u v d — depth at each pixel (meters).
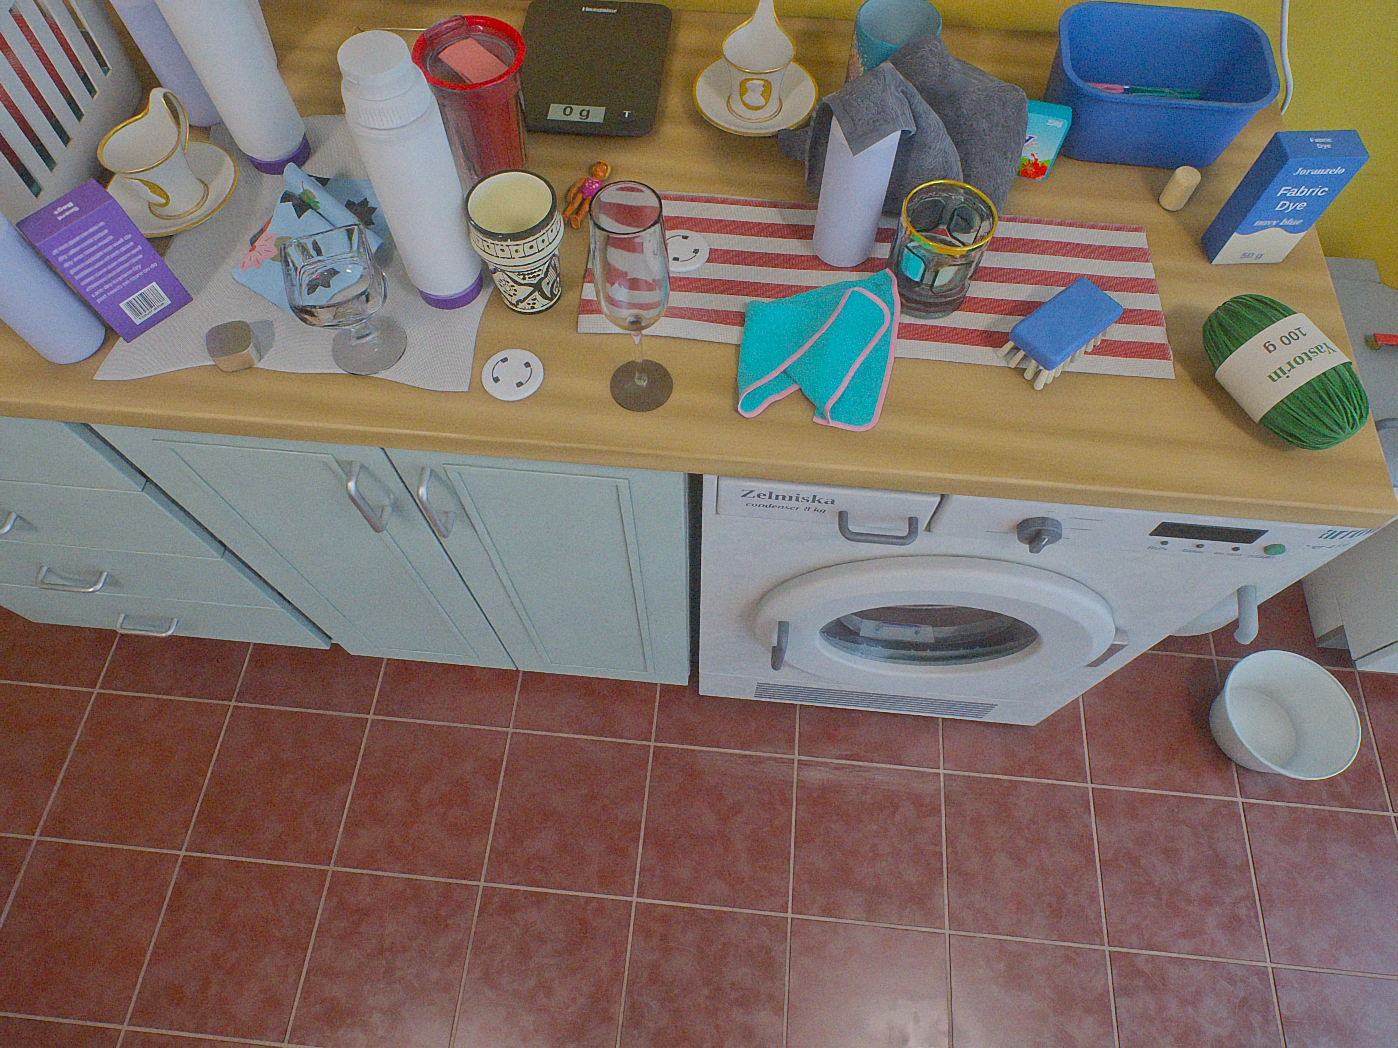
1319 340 0.730
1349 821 1.494
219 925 1.422
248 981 1.386
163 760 1.539
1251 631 1.370
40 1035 1.352
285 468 0.918
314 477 0.930
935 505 0.854
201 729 1.563
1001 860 1.466
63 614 1.484
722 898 1.440
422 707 1.581
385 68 0.630
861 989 1.381
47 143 0.842
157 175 0.840
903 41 0.947
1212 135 0.883
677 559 1.033
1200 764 1.537
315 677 1.606
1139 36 0.935
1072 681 1.310
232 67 0.811
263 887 1.447
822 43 1.025
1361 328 1.174
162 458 0.924
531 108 0.949
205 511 1.038
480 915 1.428
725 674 1.449
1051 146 0.887
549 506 0.939
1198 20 0.914
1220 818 1.496
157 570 1.240
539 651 1.407
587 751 1.547
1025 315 0.842
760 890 1.445
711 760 1.540
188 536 1.114
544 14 1.021
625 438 0.783
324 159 0.939
